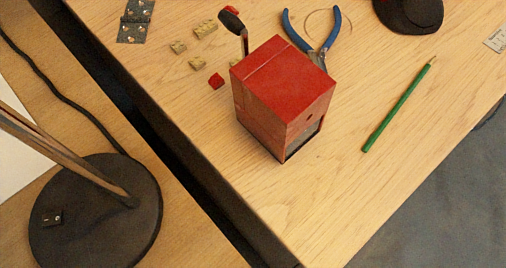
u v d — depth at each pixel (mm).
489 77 435
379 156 394
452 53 452
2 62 537
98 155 447
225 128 413
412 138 402
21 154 468
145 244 399
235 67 322
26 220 432
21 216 434
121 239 398
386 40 464
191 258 408
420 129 407
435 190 1243
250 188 381
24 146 473
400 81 436
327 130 409
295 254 352
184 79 444
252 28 478
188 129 414
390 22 463
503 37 460
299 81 314
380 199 373
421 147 397
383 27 473
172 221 427
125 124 486
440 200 1227
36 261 411
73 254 392
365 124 411
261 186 382
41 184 452
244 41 327
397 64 447
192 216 429
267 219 367
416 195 1237
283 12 473
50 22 746
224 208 975
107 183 332
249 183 384
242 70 321
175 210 433
